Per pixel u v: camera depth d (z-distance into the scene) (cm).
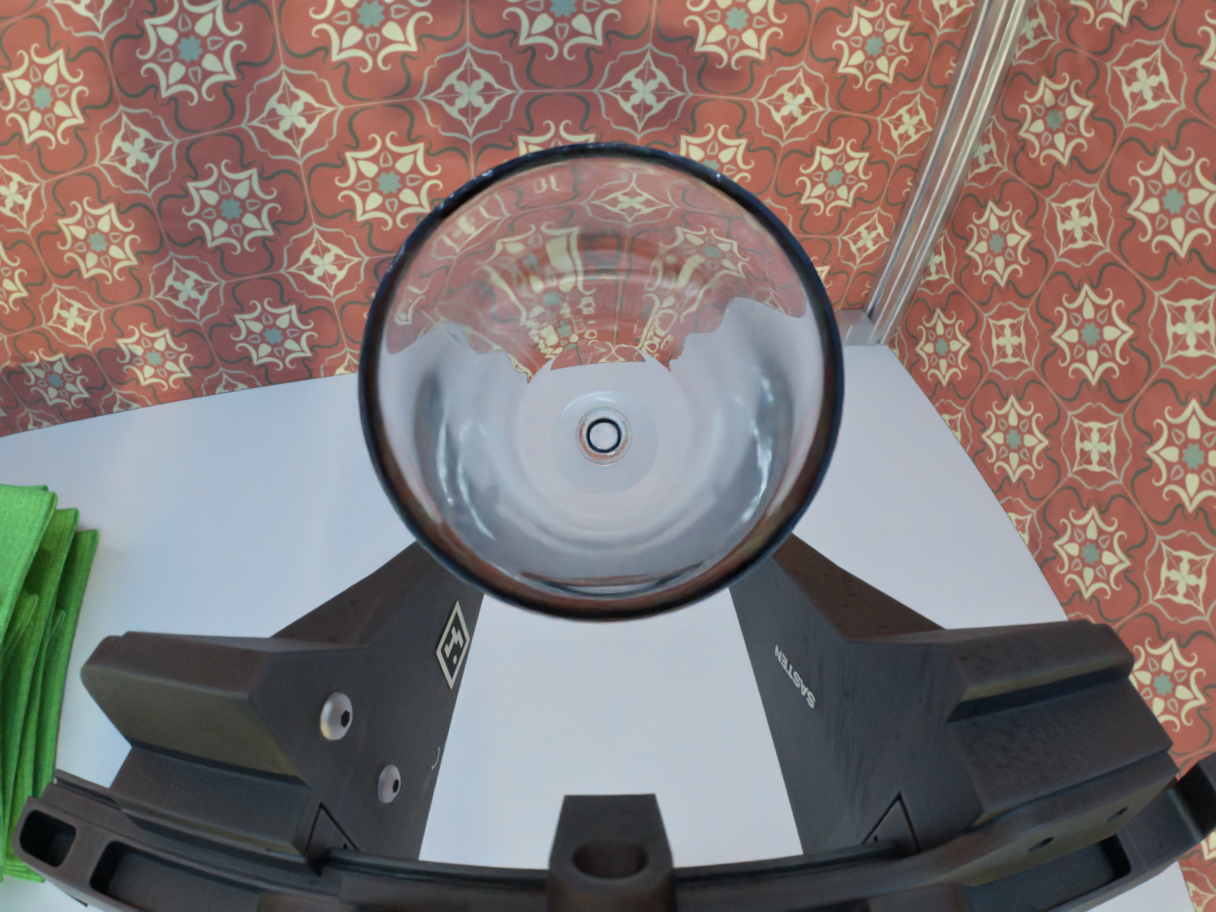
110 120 23.7
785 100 35.4
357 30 25.7
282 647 5.7
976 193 39.1
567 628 33.1
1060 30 26.3
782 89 34.7
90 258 29.6
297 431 40.6
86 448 37.2
